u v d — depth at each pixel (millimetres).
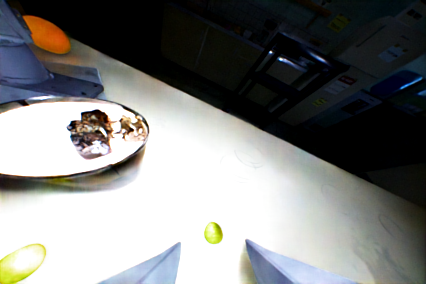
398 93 1898
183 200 171
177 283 119
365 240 233
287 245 178
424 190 1105
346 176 374
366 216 280
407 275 212
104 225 129
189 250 138
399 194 1205
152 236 135
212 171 220
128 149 80
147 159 194
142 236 133
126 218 138
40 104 79
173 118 282
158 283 58
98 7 1962
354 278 179
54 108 82
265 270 63
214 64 2015
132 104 267
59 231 116
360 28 1453
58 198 130
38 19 245
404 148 1406
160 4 2073
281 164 304
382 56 1300
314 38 1768
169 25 1821
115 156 74
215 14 1934
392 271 208
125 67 364
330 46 1774
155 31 2409
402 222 312
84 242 116
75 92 210
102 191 147
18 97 180
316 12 1595
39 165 59
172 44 2005
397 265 219
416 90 1751
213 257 141
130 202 149
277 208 214
